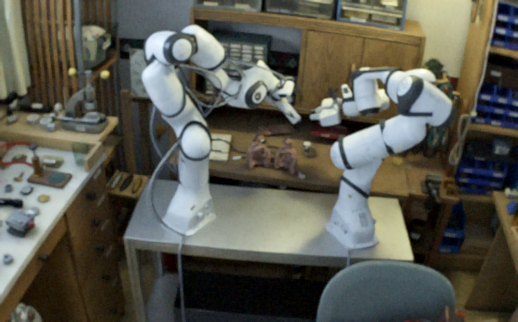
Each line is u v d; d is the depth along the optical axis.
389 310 1.378
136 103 2.843
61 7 1.858
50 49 1.975
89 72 1.759
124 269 2.578
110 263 2.024
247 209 1.976
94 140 1.802
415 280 1.318
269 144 2.437
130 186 2.446
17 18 1.859
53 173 1.665
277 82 1.913
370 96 1.843
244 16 2.187
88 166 1.702
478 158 2.367
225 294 2.158
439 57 2.428
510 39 2.058
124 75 2.762
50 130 1.833
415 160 2.438
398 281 1.327
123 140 2.597
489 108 2.213
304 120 2.680
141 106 2.590
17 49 1.868
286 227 1.895
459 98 2.191
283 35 2.511
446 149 2.551
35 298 1.850
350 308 1.385
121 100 2.332
